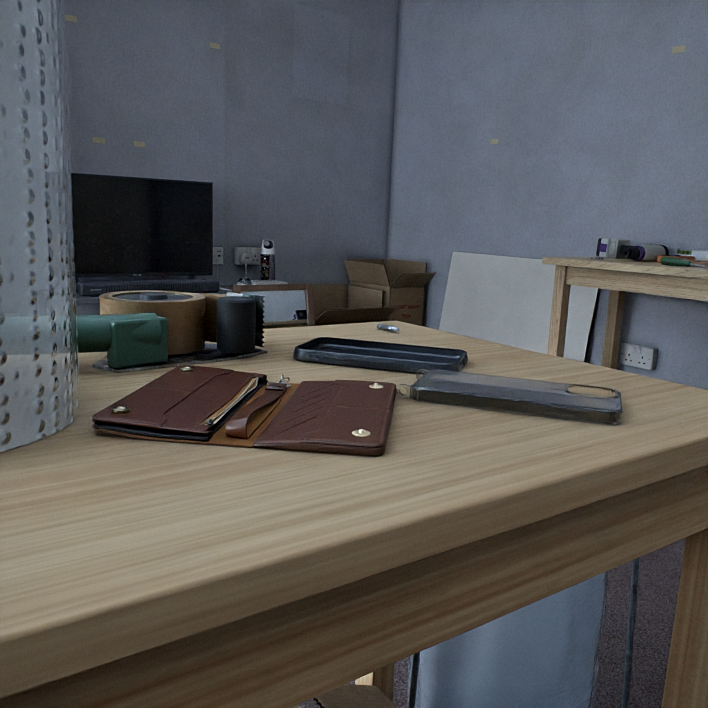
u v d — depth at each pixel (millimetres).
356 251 3984
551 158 3118
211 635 288
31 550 274
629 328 2875
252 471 367
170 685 281
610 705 1274
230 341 639
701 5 2532
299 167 3671
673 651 596
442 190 3697
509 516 356
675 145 2654
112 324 568
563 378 624
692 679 584
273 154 3570
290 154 3626
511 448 423
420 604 360
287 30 3489
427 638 368
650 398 563
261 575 271
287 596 281
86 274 2947
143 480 349
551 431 461
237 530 298
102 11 2979
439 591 367
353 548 297
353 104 3793
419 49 3751
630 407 532
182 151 3292
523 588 410
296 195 3691
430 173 3761
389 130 3964
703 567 568
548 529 414
